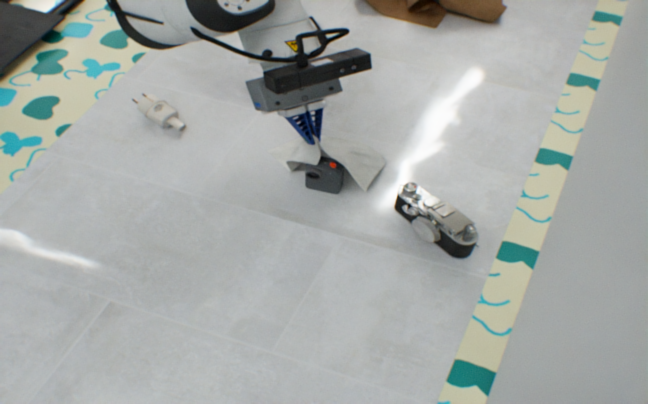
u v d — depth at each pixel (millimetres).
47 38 1235
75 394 810
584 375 420
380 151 1066
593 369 406
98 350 847
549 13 1298
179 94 1143
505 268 932
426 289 908
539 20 1284
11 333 860
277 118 1110
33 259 931
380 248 949
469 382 827
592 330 450
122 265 926
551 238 880
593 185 725
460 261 937
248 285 909
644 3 1019
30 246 945
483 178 1033
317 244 952
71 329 865
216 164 1045
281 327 870
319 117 953
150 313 880
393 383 824
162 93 1144
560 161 1058
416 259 938
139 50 1217
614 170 637
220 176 1030
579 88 1166
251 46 883
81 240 952
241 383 822
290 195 1008
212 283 910
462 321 878
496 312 888
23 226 966
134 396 810
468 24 1274
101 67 1186
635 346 347
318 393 815
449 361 843
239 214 984
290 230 967
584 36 1257
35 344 851
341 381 825
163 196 1004
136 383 820
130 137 1079
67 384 818
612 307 425
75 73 1176
